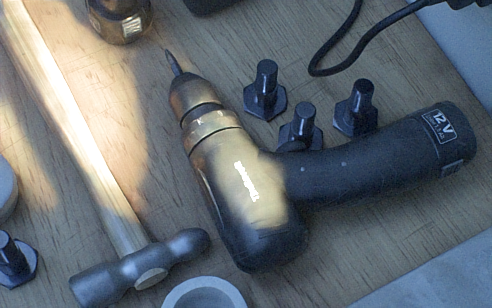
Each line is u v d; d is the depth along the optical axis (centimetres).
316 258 65.5
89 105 71.0
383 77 72.5
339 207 64.5
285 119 70.6
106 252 65.5
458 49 72.5
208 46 73.6
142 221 66.6
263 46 73.7
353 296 64.2
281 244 60.6
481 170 68.9
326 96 71.6
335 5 75.6
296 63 73.0
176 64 70.0
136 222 64.5
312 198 63.3
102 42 73.6
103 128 70.1
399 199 67.7
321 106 71.2
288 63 73.0
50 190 67.6
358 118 68.6
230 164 62.9
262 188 62.0
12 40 70.8
